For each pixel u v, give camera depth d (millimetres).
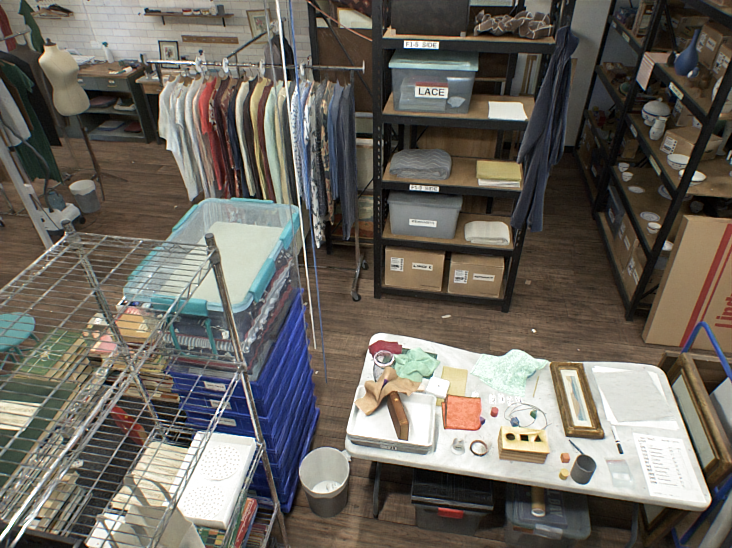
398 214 3674
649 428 2269
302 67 3218
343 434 3114
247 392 1687
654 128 3883
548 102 2809
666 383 2472
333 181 3421
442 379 2468
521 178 3477
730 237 3217
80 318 3980
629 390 2429
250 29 6045
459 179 3474
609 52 5559
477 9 3254
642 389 2433
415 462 2150
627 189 4329
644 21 4395
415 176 3483
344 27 3296
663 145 3748
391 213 3682
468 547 2576
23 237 4916
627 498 2034
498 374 2500
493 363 2554
